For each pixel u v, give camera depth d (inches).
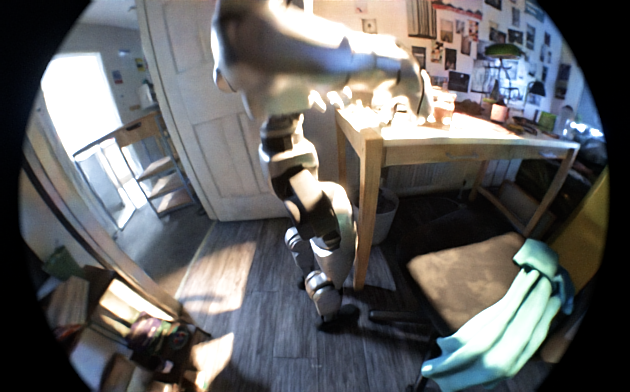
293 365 22.11
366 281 33.74
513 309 8.16
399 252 17.65
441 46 30.23
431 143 15.72
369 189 18.76
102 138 38.00
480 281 12.08
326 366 21.65
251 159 42.90
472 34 26.97
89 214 15.28
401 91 7.95
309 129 43.55
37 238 7.54
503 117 19.42
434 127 17.29
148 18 21.60
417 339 22.61
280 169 12.83
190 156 41.11
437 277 13.63
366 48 5.42
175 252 44.54
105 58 41.26
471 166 49.36
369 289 32.18
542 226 25.43
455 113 26.25
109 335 13.39
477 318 9.46
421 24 27.89
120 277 13.38
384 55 5.89
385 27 29.32
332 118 42.03
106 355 11.68
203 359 22.14
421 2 24.72
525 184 30.94
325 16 28.45
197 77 30.52
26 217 6.43
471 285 12.04
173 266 40.21
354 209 38.24
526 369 11.40
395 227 44.86
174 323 21.09
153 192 58.38
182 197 66.92
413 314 22.60
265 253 42.75
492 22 23.64
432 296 12.57
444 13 25.40
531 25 20.13
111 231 51.98
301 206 11.81
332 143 45.77
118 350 13.91
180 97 32.49
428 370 9.70
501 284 11.12
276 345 25.00
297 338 25.91
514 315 8.37
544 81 28.79
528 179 29.88
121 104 56.38
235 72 4.25
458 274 13.28
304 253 27.78
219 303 31.89
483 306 10.21
